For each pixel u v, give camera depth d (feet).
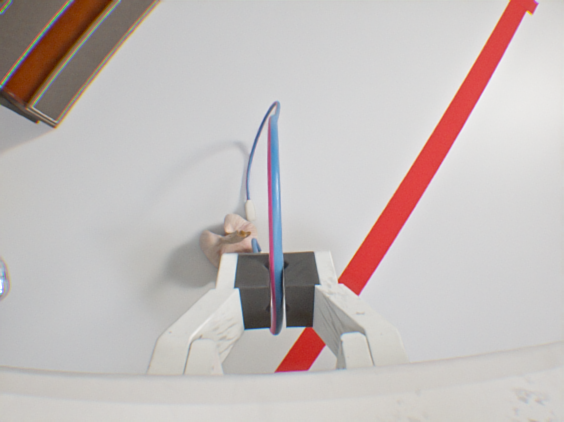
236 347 1.092
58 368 1.030
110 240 1.090
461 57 1.273
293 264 0.310
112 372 1.047
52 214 1.080
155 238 1.105
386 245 1.169
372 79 1.227
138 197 1.113
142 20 1.176
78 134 1.115
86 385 0.172
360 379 0.180
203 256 1.113
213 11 1.202
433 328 1.155
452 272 1.181
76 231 1.083
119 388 0.172
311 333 1.117
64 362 1.034
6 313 1.031
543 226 1.233
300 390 0.174
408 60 1.249
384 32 1.253
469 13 1.301
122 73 1.149
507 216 1.222
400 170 1.201
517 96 1.280
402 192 1.193
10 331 1.026
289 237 1.143
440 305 1.165
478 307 1.177
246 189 1.127
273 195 0.312
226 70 1.183
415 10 1.277
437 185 1.208
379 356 0.218
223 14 1.204
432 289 1.168
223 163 1.149
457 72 1.264
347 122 1.201
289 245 1.141
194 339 0.237
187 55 1.176
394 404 0.164
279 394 0.172
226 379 0.181
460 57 1.273
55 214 1.081
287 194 1.157
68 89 1.045
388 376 0.181
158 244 1.103
